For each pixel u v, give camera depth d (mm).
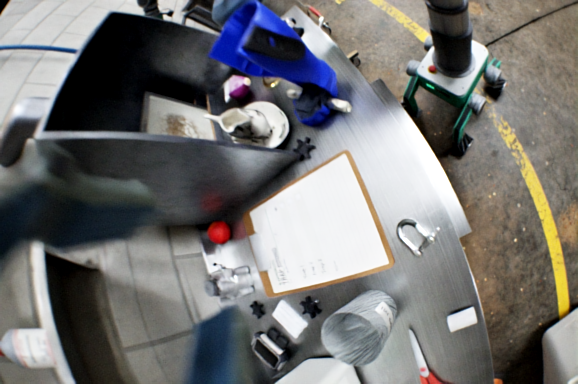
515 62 682
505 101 776
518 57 659
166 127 495
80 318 246
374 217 360
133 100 527
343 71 397
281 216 480
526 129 715
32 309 144
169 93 587
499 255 825
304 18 460
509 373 621
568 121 514
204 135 609
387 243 346
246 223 551
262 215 515
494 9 659
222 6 721
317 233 425
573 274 494
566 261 543
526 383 514
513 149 778
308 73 310
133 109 524
